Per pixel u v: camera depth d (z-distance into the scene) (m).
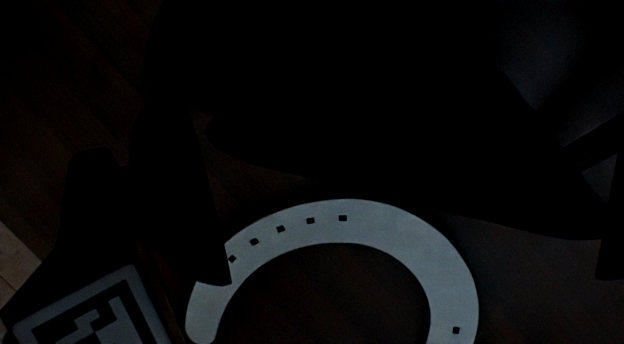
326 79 0.156
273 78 0.154
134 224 0.107
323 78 0.156
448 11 0.245
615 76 0.243
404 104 0.150
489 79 0.202
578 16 0.238
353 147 0.117
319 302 0.303
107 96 0.282
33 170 0.303
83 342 0.087
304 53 0.191
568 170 0.131
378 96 0.150
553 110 0.252
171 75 0.102
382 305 0.297
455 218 0.276
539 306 0.284
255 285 0.305
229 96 0.131
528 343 0.292
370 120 0.133
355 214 0.273
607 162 0.256
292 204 0.281
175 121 0.101
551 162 0.134
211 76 0.118
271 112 0.127
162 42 0.098
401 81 0.169
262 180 0.285
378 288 0.294
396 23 0.250
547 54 0.245
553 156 0.139
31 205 0.310
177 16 0.096
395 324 0.300
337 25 0.254
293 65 0.171
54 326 0.084
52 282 0.082
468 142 0.132
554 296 0.281
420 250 0.274
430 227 0.270
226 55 0.121
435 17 0.247
